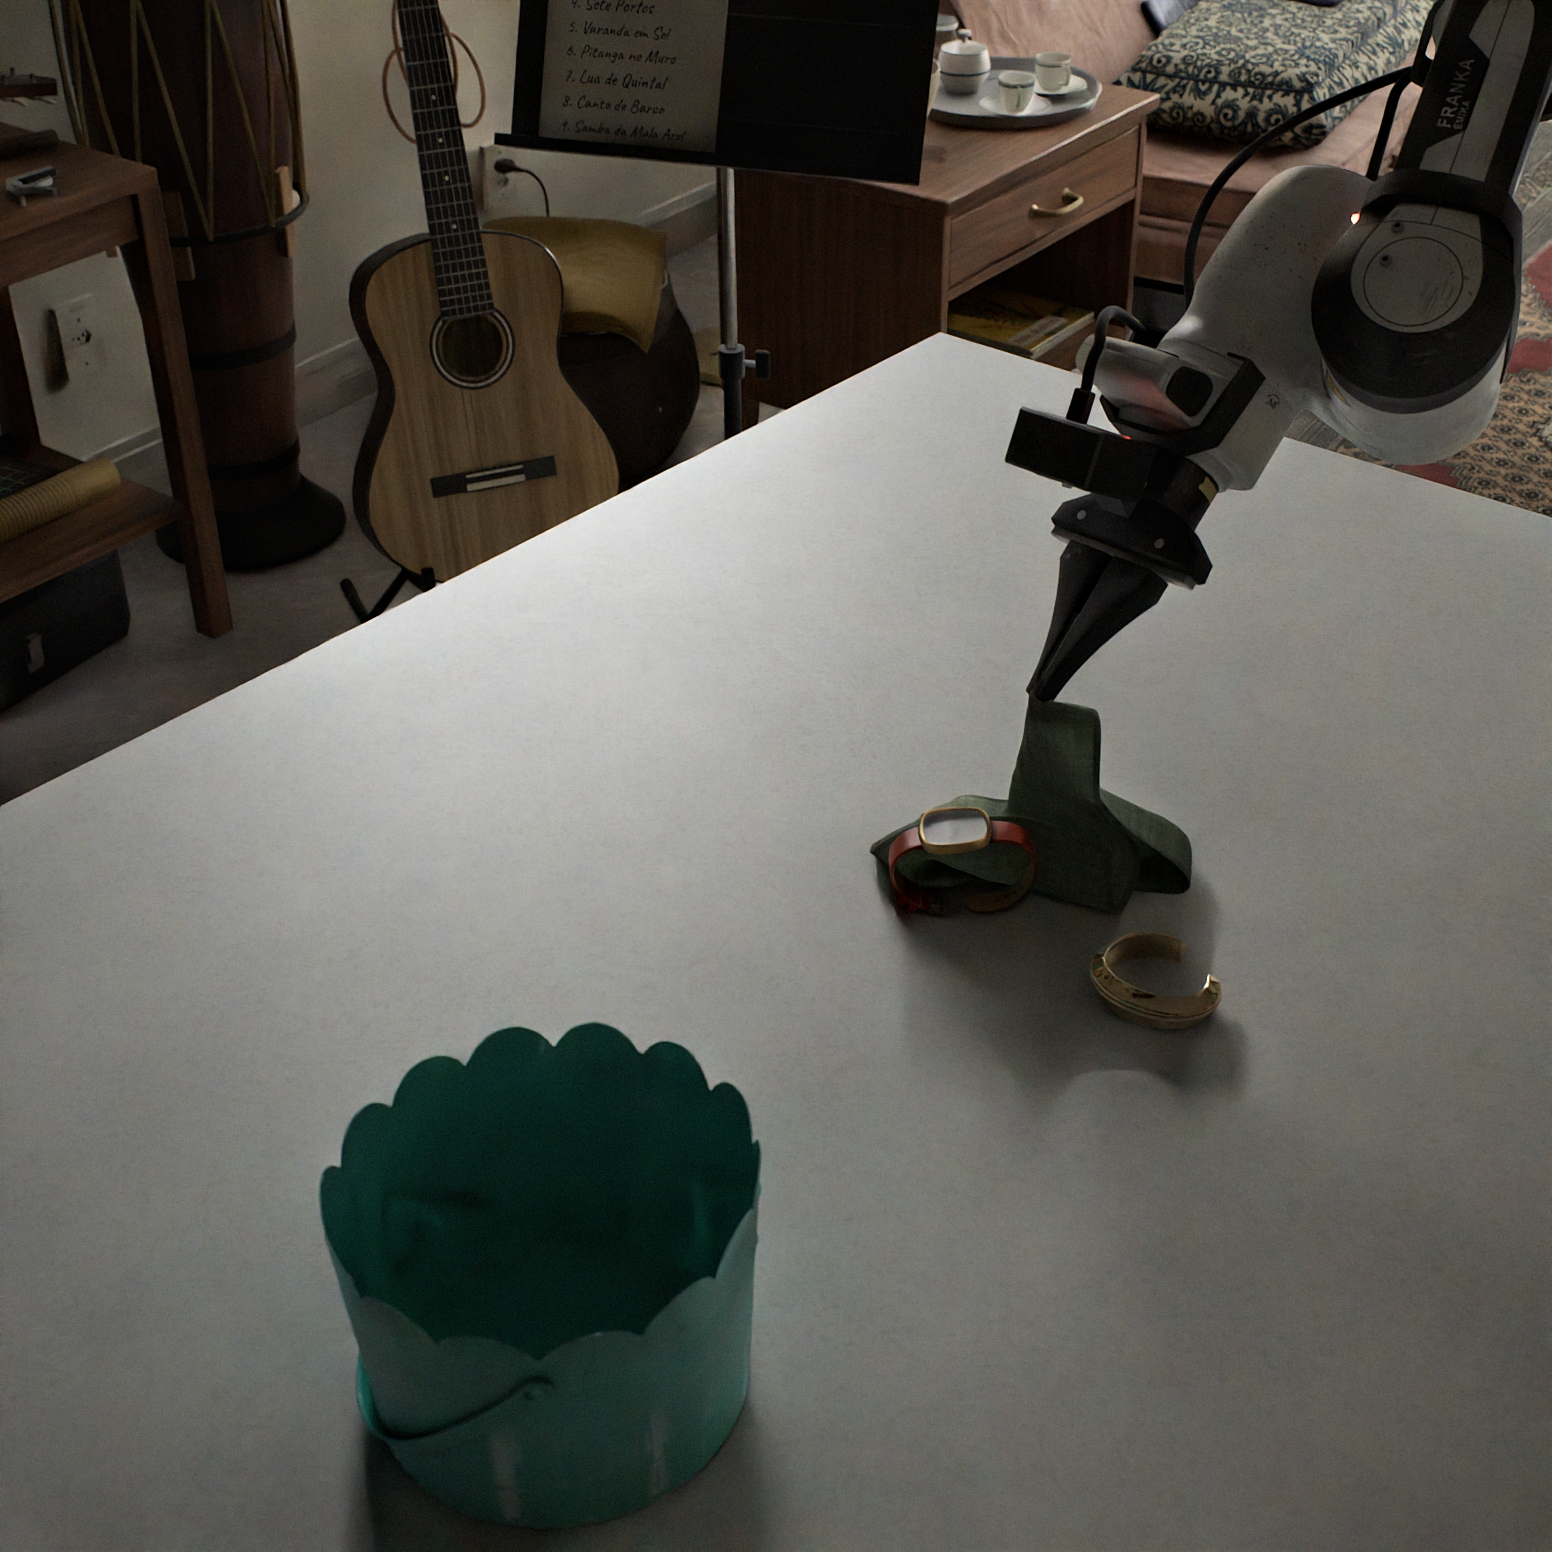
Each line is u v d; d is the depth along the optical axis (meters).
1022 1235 1.090
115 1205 1.114
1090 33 4.248
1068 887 1.296
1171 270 3.938
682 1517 0.956
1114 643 1.558
